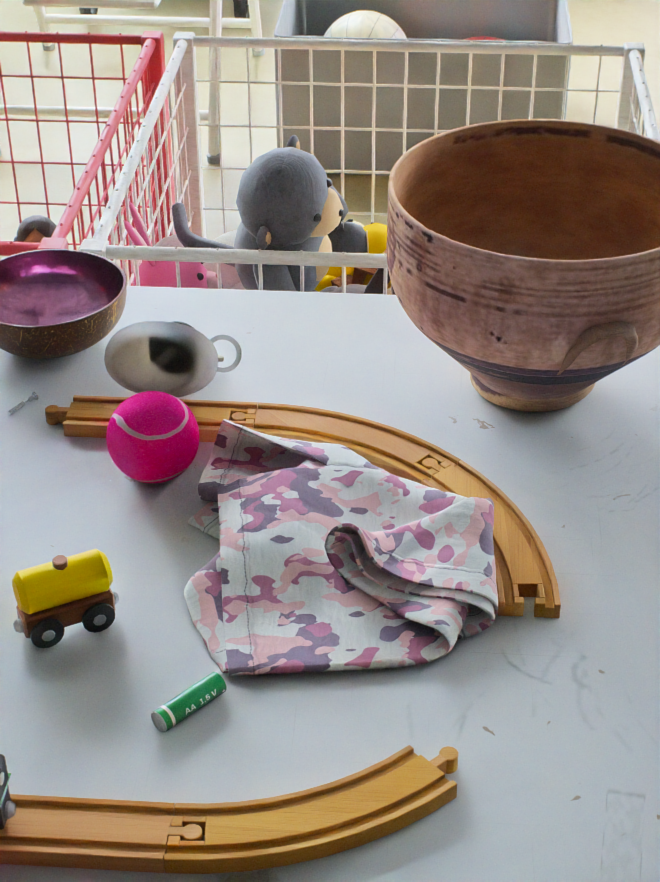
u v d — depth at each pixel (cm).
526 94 313.0
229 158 333.4
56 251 131.6
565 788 88.6
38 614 97.5
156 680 96.0
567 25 317.1
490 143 123.2
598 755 90.7
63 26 399.8
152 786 88.8
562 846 85.1
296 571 101.8
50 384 123.8
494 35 357.3
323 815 85.5
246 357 127.0
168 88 180.9
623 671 96.5
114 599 100.1
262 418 117.5
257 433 111.5
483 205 126.2
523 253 127.1
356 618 99.3
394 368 125.5
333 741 91.7
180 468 110.6
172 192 205.9
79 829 84.7
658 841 85.4
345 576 102.1
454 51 191.5
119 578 104.0
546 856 84.6
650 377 124.3
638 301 106.6
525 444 116.7
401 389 123.0
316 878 83.4
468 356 111.8
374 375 124.7
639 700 94.4
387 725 92.7
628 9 408.5
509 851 84.9
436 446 114.4
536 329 106.8
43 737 92.0
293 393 122.6
